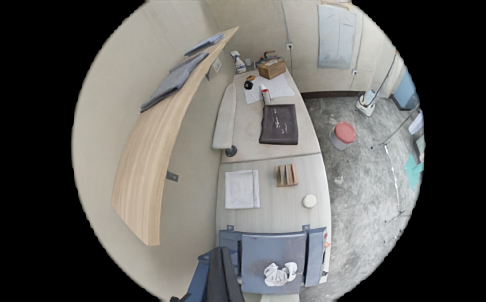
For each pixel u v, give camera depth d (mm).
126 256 91
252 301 340
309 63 1255
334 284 449
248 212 541
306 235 374
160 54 294
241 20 811
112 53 99
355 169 1115
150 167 115
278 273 258
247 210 547
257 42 1076
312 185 511
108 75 118
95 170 104
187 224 376
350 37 662
